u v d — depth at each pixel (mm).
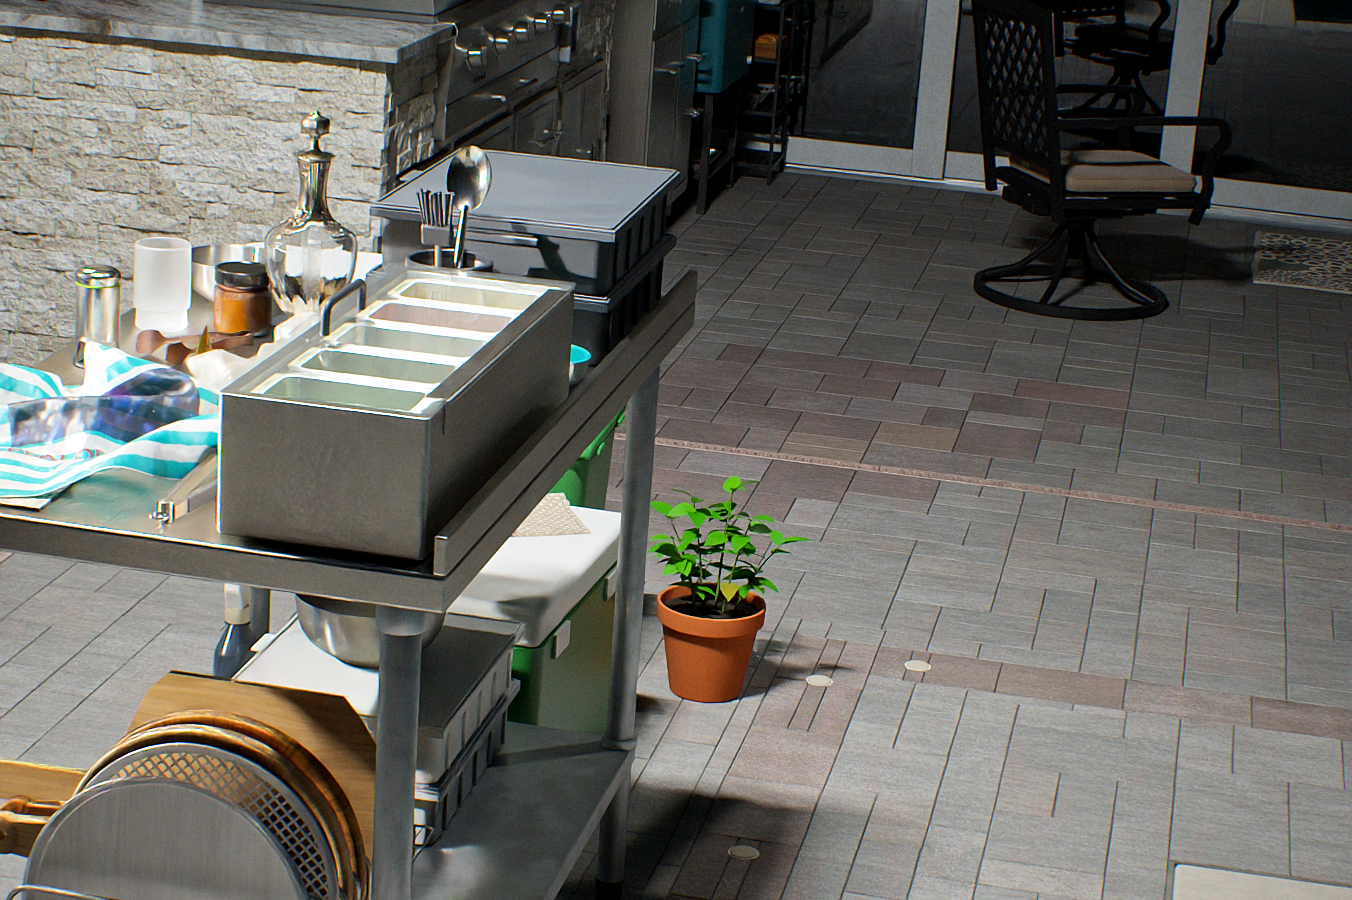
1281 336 7583
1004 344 7269
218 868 2877
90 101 5680
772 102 9255
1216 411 6768
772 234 8389
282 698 3050
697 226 8424
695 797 4316
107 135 5686
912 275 7983
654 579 5290
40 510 2677
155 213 5709
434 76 5865
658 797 4307
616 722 3845
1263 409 6819
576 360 3257
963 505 5881
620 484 5855
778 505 5791
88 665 4664
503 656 3706
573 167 3631
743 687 4783
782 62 9855
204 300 3520
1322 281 8287
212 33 5543
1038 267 8084
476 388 2707
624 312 3428
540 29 6544
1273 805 4435
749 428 6341
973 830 4269
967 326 7430
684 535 4669
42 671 4621
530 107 6735
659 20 7742
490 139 6403
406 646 2637
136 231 5738
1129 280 8001
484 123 6393
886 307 7578
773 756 4496
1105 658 5042
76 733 4381
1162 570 5552
